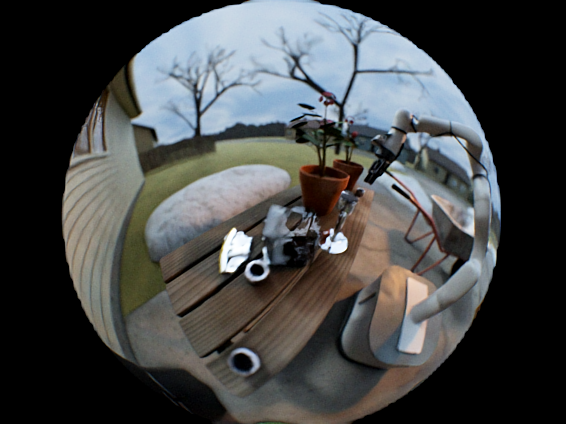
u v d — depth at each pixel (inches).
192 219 36.05
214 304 5.59
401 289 13.24
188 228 34.40
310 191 11.09
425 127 6.87
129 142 56.37
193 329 4.09
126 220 38.84
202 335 3.96
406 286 13.37
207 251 8.73
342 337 14.87
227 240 9.38
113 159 28.01
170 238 30.60
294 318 5.32
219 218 41.85
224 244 9.04
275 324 5.04
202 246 9.09
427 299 7.52
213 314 5.10
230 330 4.54
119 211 33.04
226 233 10.49
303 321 5.16
